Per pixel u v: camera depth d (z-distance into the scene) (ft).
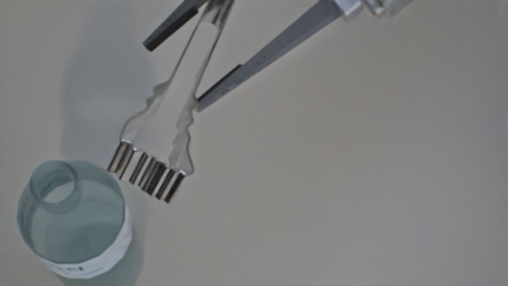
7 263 2.341
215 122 2.456
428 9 2.559
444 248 2.363
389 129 2.455
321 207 2.391
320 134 2.449
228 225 2.375
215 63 2.506
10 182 2.403
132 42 2.521
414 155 2.435
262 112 2.466
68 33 2.527
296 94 2.482
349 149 2.438
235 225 2.375
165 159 2.425
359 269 2.345
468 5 2.564
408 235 2.372
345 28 2.540
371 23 2.545
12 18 2.539
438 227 2.379
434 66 2.509
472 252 2.361
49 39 2.521
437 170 2.423
